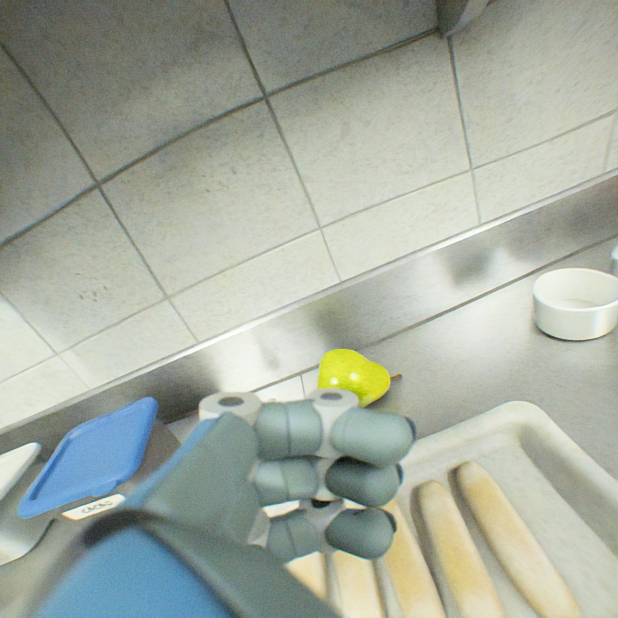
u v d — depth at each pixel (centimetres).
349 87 27.4
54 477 29.4
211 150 29.0
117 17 22.6
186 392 41.5
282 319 37.7
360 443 11.3
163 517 6.0
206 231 32.9
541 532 16.9
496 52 26.8
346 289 36.8
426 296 38.5
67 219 30.0
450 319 38.6
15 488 35.6
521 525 16.8
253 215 32.7
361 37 25.2
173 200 30.8
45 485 28.8
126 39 23.3
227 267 35.2
